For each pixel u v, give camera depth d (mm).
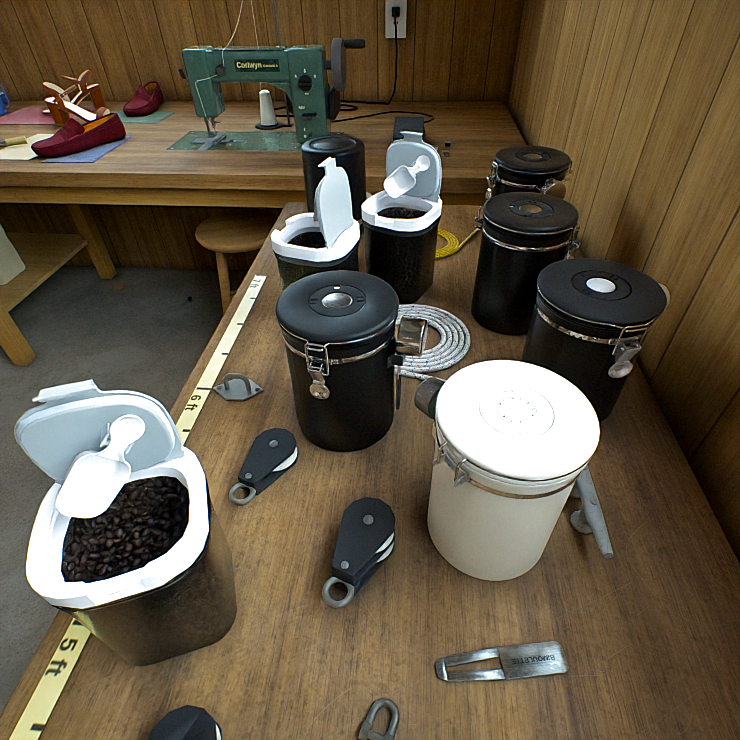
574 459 337
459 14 1697
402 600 433
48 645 410
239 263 2464
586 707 370
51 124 1701
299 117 1415
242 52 1330
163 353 1981
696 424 564
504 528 381
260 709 373
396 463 549
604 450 558
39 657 403
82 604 299
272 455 532
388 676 388
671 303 631
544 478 330
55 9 1792
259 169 1310
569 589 438
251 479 509
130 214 2332
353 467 546
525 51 1597
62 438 314
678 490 516
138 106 1743
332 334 445
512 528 380
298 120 1421
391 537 452
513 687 381
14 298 1913
